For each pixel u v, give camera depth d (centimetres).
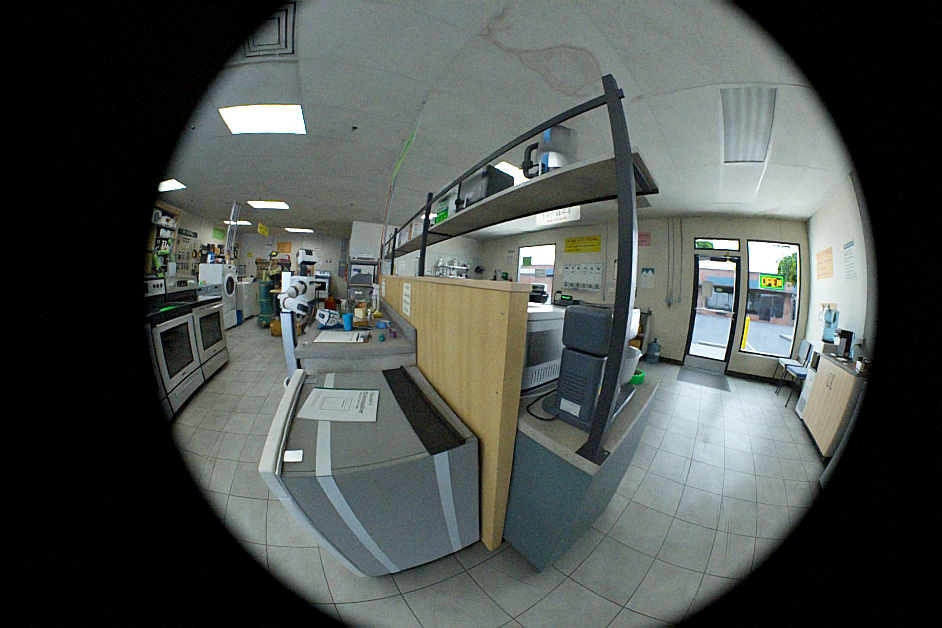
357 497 27.5
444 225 110.2
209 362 62.8
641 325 371.5
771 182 103.1
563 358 52.8
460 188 92.9
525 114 151.6
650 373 288.5
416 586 25.3
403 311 127.6
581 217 436.2
